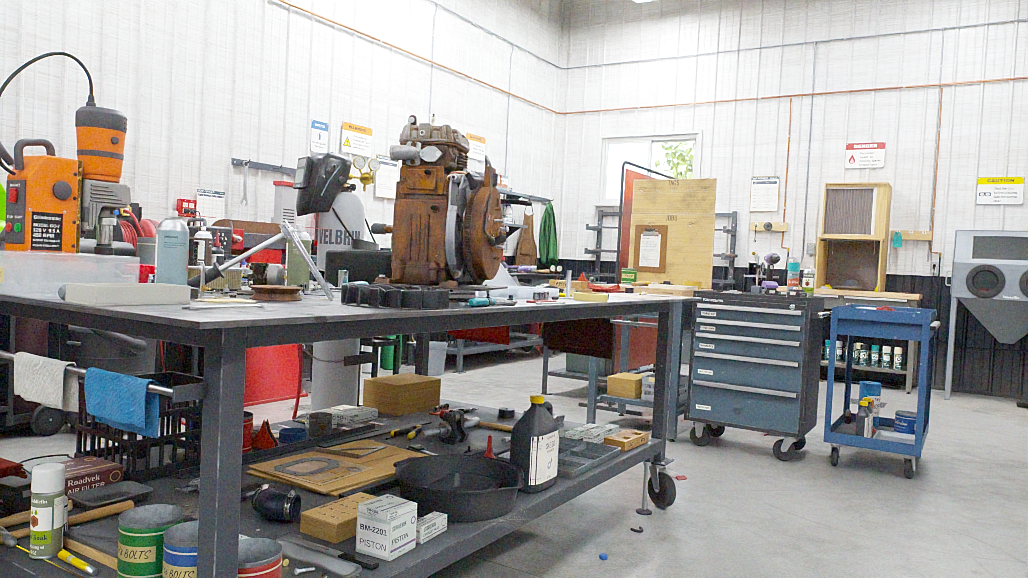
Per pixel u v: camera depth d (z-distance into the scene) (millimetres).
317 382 3691
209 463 1282
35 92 4127
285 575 1637
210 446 1280
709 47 8194
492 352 8171
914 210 7145
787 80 7758
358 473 2379
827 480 3701
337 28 6006
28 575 1610
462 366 6608
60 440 3728
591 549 2648
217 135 5126
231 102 5205
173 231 1555
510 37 8175
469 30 7499
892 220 7242
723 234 8117
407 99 6755
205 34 4999
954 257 6438
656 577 2435
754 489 3484
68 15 4235
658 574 2460
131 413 1303
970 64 6901
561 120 9148
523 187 8595
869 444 3839
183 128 4903
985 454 4443
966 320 6906
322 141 5915
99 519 1919
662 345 3136
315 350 3705
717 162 8147
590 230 8965
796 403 3953
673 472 3109
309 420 2912
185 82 4894
